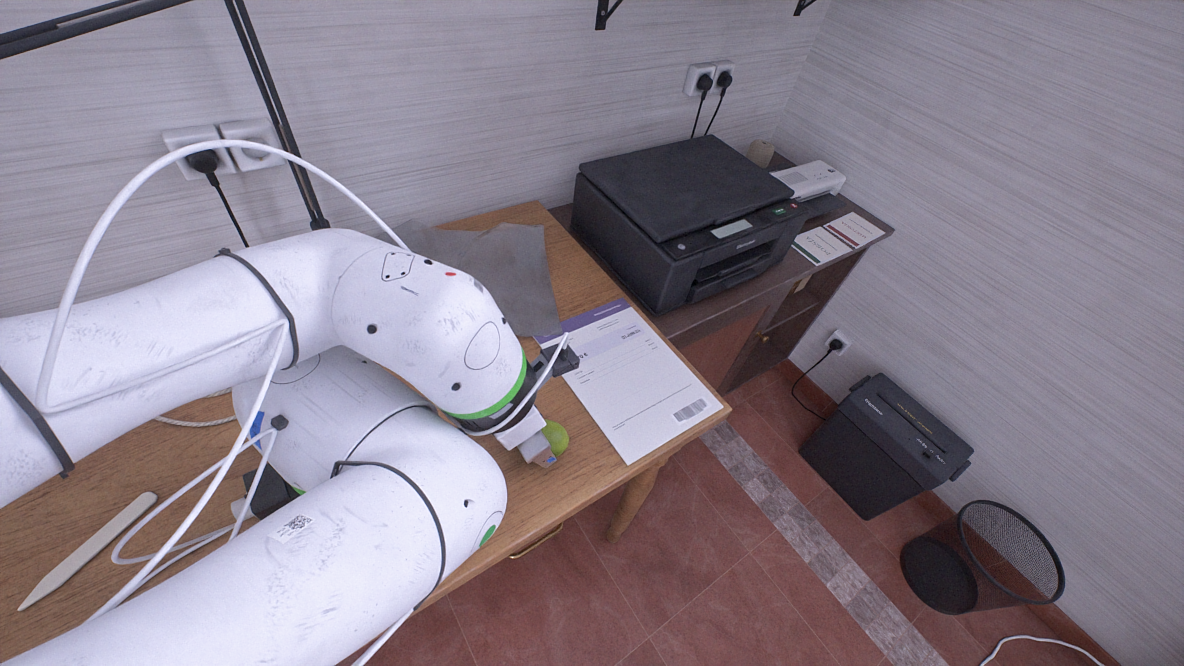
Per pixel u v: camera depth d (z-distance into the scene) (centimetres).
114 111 62.5
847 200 139.7
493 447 69.1
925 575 133.3
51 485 57.9
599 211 98.8
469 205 105.5
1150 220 93.3
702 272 96.9
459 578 57.4
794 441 167.5
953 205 119.9
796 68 137.5
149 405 31.0
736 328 117.8
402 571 33.0
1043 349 115.3
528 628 119.7
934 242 126.5
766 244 106.8
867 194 136.4
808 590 135.0
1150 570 113.7
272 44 66.9
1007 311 118.6
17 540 53.8
